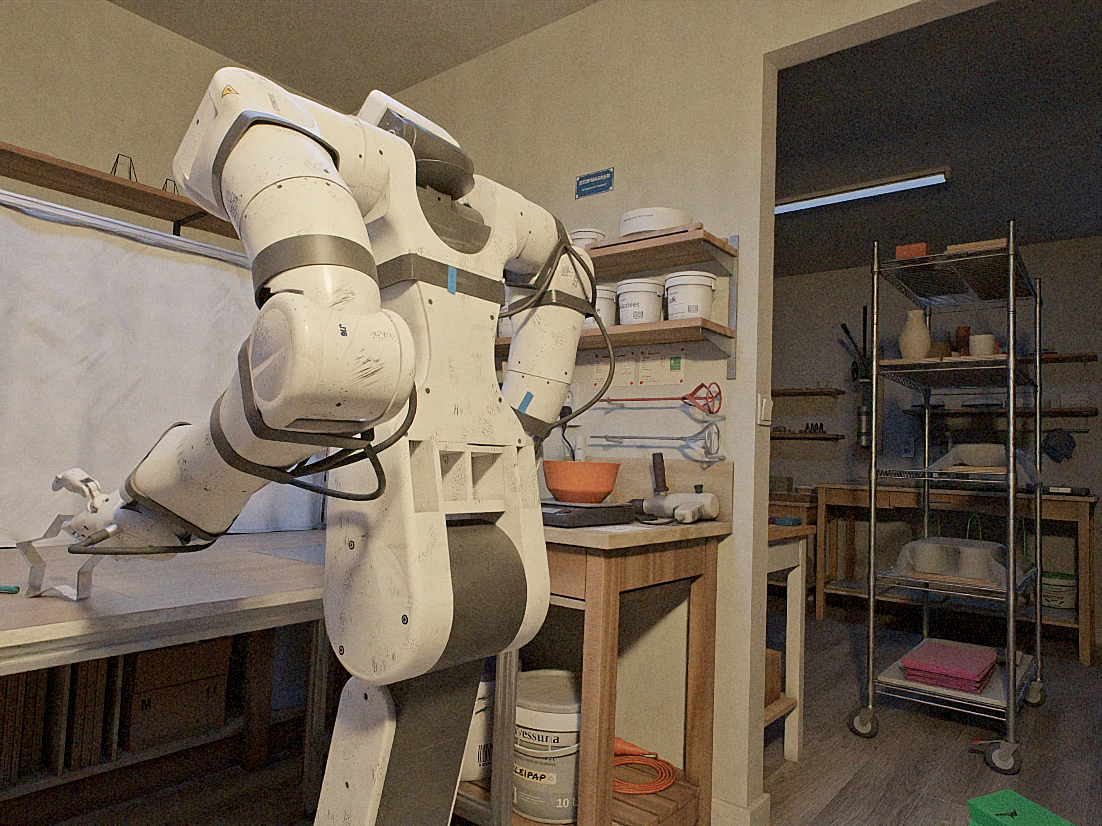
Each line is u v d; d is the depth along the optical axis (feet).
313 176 1.749
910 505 13.861
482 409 2.603
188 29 8.334
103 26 7.824
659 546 5.433
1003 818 5.420
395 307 2.517
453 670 2.501
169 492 2.113
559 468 5.395
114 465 5.049
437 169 2.622
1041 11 7.420
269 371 1.600
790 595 7.737
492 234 2.789
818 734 8.414
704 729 5.955
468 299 2.620
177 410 5.358
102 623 2.827
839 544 16.801
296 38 8.431
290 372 1.527
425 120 2.870
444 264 2.544
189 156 2.002
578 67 7.653
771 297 6.432
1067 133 10.017
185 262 5.406
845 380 16.516
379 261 2.515
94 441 4.920
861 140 10.471
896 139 10.397
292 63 8.981
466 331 2.590
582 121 7.564
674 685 6.424
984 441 15.113
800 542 7.711
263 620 3.413
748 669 6.009
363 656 2.287
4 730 5.557
